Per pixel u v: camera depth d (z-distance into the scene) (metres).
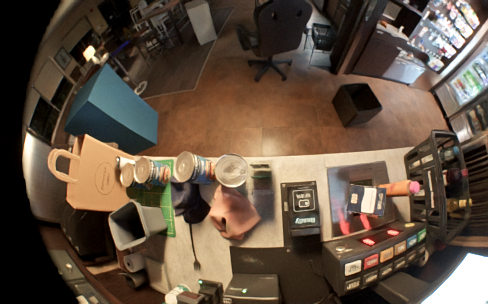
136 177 0.308
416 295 0.099
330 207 0.431
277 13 0.863
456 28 0.751
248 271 0.329
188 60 1.921
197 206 0.399
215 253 0.346
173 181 0.401
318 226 0.351
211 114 1.542
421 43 1.322
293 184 0.450
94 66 0.950
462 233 0.277
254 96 1.664
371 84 1.915
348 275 0.226
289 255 0.360
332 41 1.508
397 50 1.355
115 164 0.304
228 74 1.793
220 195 0.403
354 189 0.441
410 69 1.624
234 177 0.342
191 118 1.509
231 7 2.925
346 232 0.396
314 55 2.056
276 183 0.452
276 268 0.340
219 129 1.479
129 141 1.040
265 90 1.708
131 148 1.142
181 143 1.386
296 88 1.748
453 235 0.197
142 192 0.384
